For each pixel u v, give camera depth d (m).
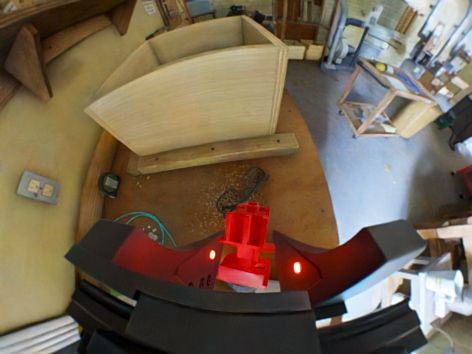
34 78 0.104
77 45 0.212
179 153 0.350
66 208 0.257
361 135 1.105
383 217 0.922
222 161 0.360
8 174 0.099
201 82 0.192
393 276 0.589
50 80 0.170
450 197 0.693
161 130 0.287
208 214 0.322
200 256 0.071
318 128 1.381
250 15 1.425
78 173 0.314
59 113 0.227
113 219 0.349
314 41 1.651
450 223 0.376
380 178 1.063
